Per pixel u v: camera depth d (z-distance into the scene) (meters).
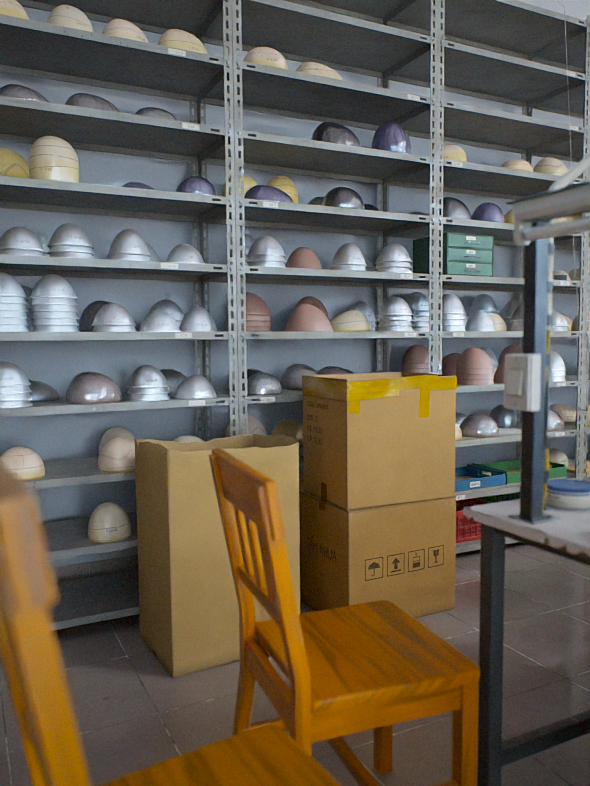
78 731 1.950
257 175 3.348
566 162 4.289
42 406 2.455
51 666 0.595
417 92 3.742
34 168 2.432
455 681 1.354
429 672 1.366
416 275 3.152
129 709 2.065
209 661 2.312
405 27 3.551
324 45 3.176
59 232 2.487
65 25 2.417
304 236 3.488
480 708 1.570
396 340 3.792
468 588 3.046
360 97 3.110
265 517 1.199
